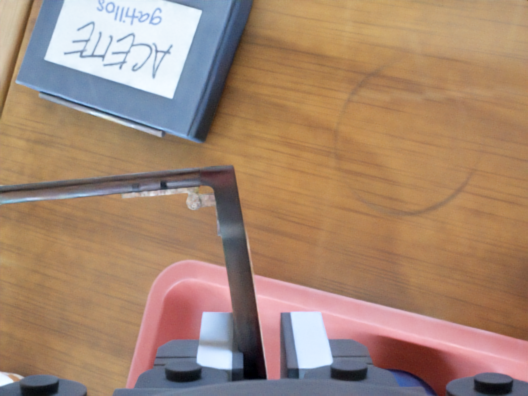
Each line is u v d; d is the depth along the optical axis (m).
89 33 0.493
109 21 0.490
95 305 0.490
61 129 0.511
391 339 0.425
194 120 0.471
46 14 0.504
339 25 0.462
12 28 0.532
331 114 0.458
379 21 0.456
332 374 0.170
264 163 0.467
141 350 0.452
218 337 0.195
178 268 0.450
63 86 0.495
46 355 0.496
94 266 0.493
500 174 0.426
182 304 0.458
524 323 0.415
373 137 0.449
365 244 0.444
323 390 0.079
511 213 0.422
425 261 0.433
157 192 0.193
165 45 0.476
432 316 0.429
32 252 0.507
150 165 0.489
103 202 0.496
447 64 0.441
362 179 0.448
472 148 0.432
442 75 0.441
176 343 0.207
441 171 0.436
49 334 0.497
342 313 0.420
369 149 0.449
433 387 0.422
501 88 0.431
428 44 0.446
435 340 0.404
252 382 0.081
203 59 0.468
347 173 0.451
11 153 0.520
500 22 0.435
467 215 0.429
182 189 0.193
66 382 0.169
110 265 0.490
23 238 0.510
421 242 0.435
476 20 0.439
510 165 0.425
